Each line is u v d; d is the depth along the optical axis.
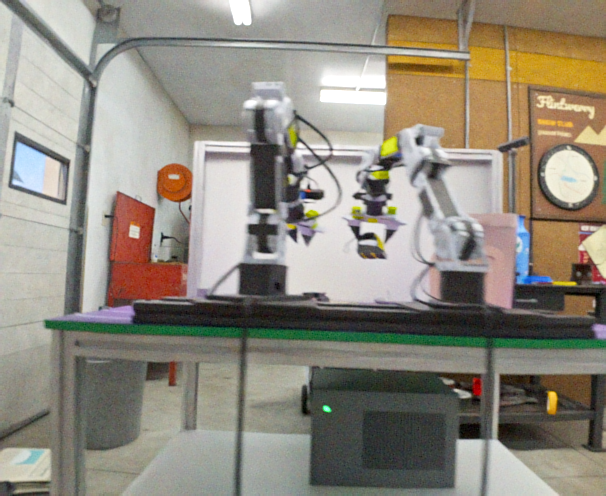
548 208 2.852
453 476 1.209
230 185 1.738
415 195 1.724
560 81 2.922
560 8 2.674
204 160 1.716
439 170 0.994
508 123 2.881
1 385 1.892
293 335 0.767
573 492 1.602
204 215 1.732
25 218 2.074
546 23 2.860
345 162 1.737
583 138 2.890
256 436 1.578
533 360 0.779
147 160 3.911
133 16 3.005
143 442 2.035
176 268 3.144
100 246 3.046
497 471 1.317
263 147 0.859
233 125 5.281
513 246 1.231
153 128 4.032
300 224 1.188
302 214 1.181
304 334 0.767
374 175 1.242
